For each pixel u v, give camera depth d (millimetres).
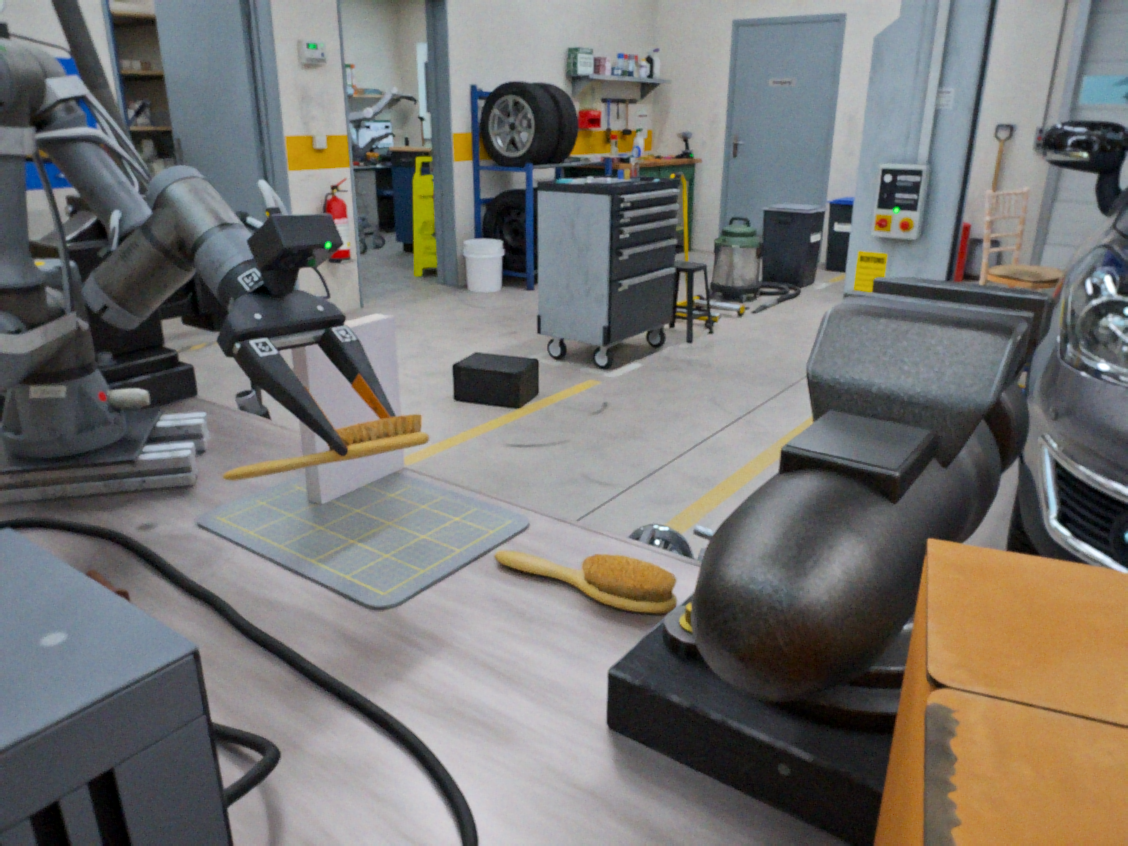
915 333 575
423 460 3315
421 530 872
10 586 411
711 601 435
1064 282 1881
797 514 449
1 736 312
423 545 842
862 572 431
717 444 3495
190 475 975
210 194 809
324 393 900
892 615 440
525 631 708
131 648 364
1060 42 6352
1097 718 239
